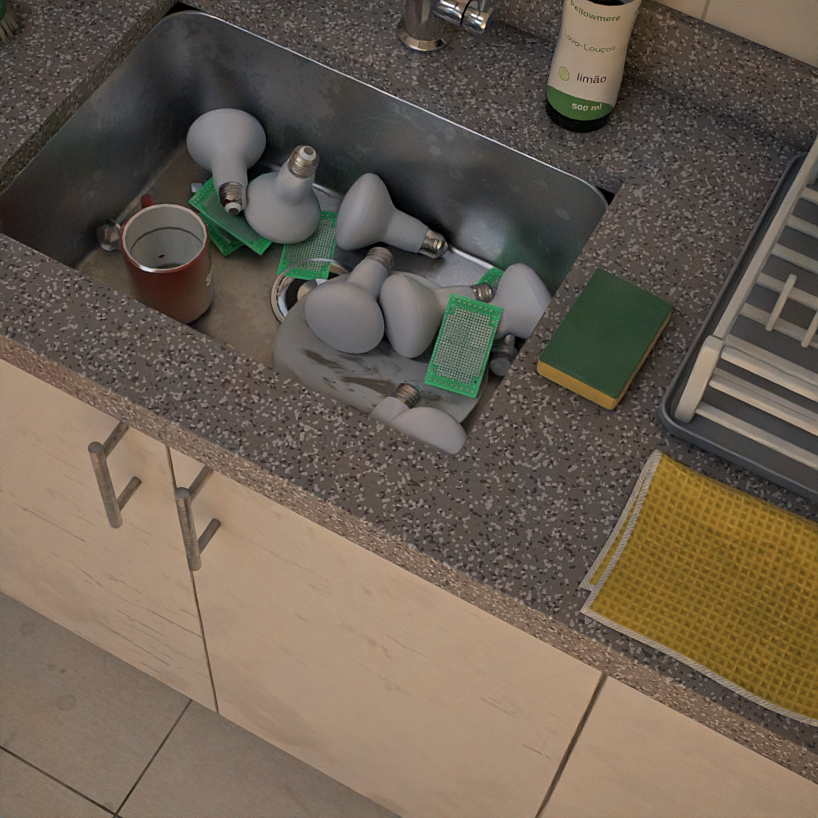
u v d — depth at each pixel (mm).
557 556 1042
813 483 1080
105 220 1394
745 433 1076
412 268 1400
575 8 1145
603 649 1012
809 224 1182
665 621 1016
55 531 1509
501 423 1098
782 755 1001
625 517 1060
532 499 1065
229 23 1338
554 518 1058
